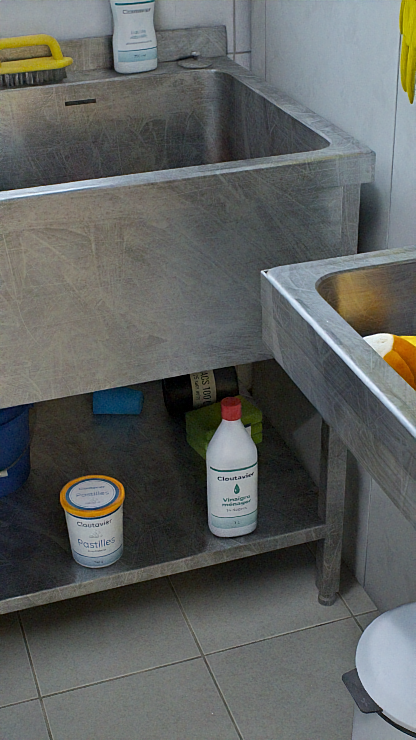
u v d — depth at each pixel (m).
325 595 1.988
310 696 1.797
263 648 1.900
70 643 1.921
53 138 1.963
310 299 1.170
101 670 1.861
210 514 1.856
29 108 1.924
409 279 1.270
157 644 1.915
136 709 1.780
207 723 1.750
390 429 0.974
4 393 1.534
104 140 1.996
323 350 1.098
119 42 1.948
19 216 1.409
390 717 1.307
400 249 1.284
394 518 1.834
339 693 1.802
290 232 1.564
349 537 2.055
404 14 1.410
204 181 1.473
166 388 2.208
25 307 1.481
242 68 1.992
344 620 1.959
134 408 2.206
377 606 1.979
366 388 1.010
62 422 2.212
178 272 1.534
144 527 1.896
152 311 1.550
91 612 1.992
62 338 1.523
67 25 1.977
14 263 1.444
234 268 1.561
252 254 1.560
